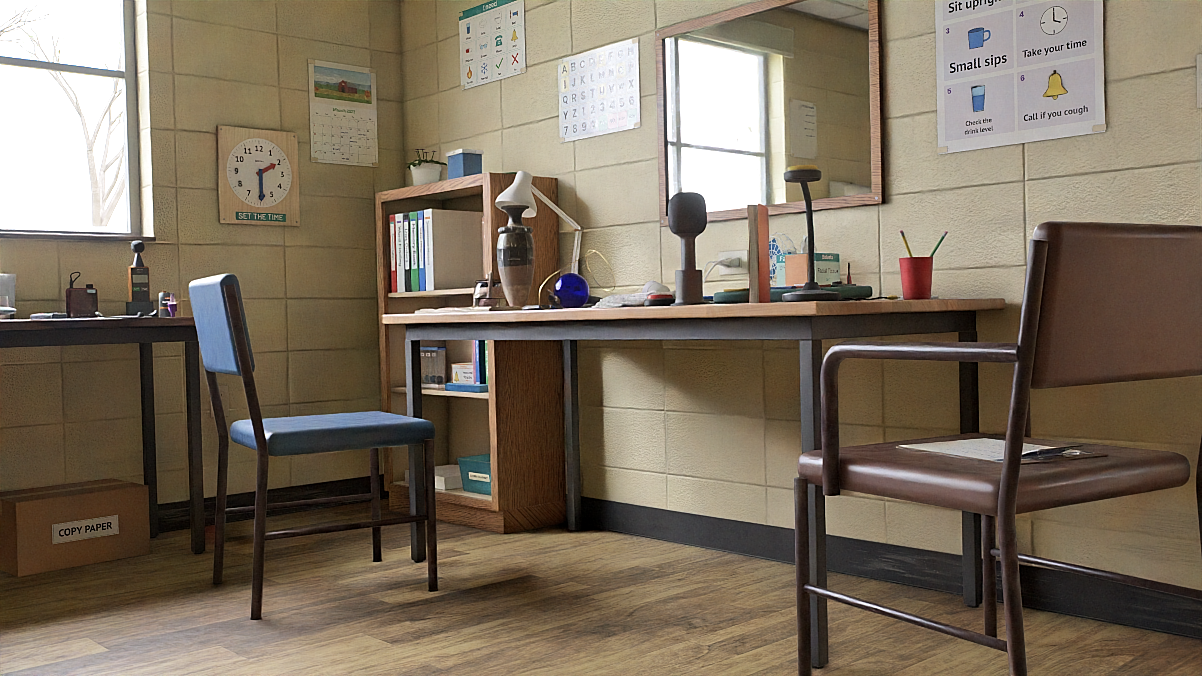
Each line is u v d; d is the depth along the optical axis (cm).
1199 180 237.8
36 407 366.6
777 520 324.7
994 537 240.4
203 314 296.7
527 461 382.1
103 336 335.4
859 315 236.2
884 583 295.6
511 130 410.4
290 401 428.2
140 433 389.5
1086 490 184.4
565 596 290.3
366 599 292.4
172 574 327.4
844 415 306.4
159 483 394.0
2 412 359.7
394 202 428.2
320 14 437.4
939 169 282.8
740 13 326.6
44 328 319.6
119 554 351.3
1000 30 269.1
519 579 310.4
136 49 399.0
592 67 376.3
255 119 418.8
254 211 417.0
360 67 448.9
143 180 398.0
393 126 459.9
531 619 269.1
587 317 267.0
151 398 383.5
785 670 226.3
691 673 225.9
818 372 226.0
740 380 333.4
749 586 296.0
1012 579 171.0
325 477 438.2
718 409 340.2
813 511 225.7
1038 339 168.4
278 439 279.4
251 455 417.3
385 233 422.7
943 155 281.9
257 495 275.6
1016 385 168.7
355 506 439.1
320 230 437.1
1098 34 252.0
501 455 374.5
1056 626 252.4
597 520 381.7
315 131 435.2
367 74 451.0
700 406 345.6
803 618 213.2
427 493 298.6
